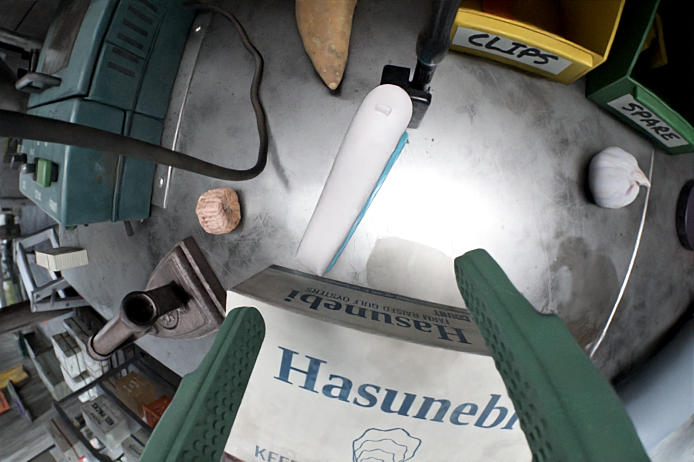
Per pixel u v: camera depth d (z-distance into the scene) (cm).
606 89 9.5
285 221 22.4
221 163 23.9
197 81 24.0
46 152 17.6
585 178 13.1
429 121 17.4
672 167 8.3
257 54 20.6
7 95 29.1
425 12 15.9
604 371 12.6
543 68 12.3
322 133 20.4
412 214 18.8
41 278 258.1
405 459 13.1
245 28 21.5
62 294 116.2
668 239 9.2
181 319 23.6
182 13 20.9
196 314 22.7
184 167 11.1
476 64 15.3
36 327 321.4
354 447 14.3
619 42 6.8
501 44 12.4
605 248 12.8
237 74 22.3
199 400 5.8
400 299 18.7
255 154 22.6
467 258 6.7
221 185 24.2
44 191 18.3
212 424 5.7
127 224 26.2
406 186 18.7
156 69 21.5
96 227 33.5
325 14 14.7
